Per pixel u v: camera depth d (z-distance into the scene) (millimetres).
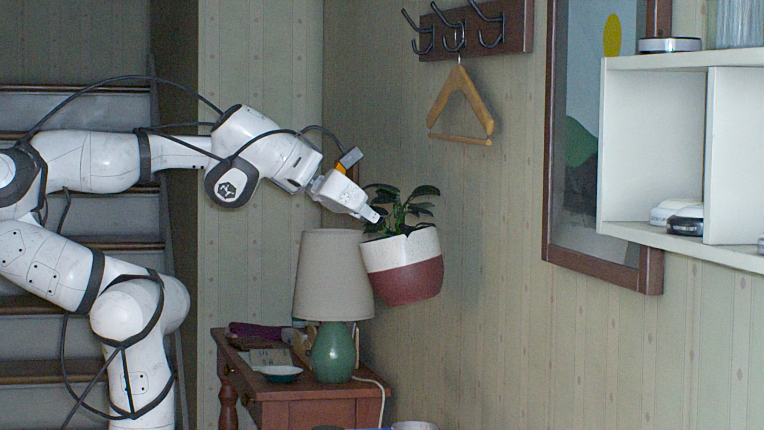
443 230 2966
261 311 4276
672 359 1882
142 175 2535
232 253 4241
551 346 2334
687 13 1833
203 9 4160
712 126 1463
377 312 3562
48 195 5312
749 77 1466
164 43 5363
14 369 4694
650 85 1753
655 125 1759
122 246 5126
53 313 4850
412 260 2446
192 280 4376
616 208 1756
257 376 3460
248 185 2461
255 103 4218
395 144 3370
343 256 3325
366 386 3359
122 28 6068
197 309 4235
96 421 4689
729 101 1463
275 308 4285
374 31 3579
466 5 2738
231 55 4190
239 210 4235
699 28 1800
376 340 3574
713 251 1460
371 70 3614
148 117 5878
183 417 4529
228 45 4186
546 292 2356
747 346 1681
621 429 2051
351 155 2496
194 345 4327
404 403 3297
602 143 1747
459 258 2852
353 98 3827
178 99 4808
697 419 1811
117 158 2483
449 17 2849
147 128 2481
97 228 5376
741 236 1479
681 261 1854
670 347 1888
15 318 4835
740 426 1699
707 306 1782
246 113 2442
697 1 1805
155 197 5416
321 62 4253
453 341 2897
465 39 2735
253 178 2458
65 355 4895
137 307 2302
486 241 2676
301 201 4275
